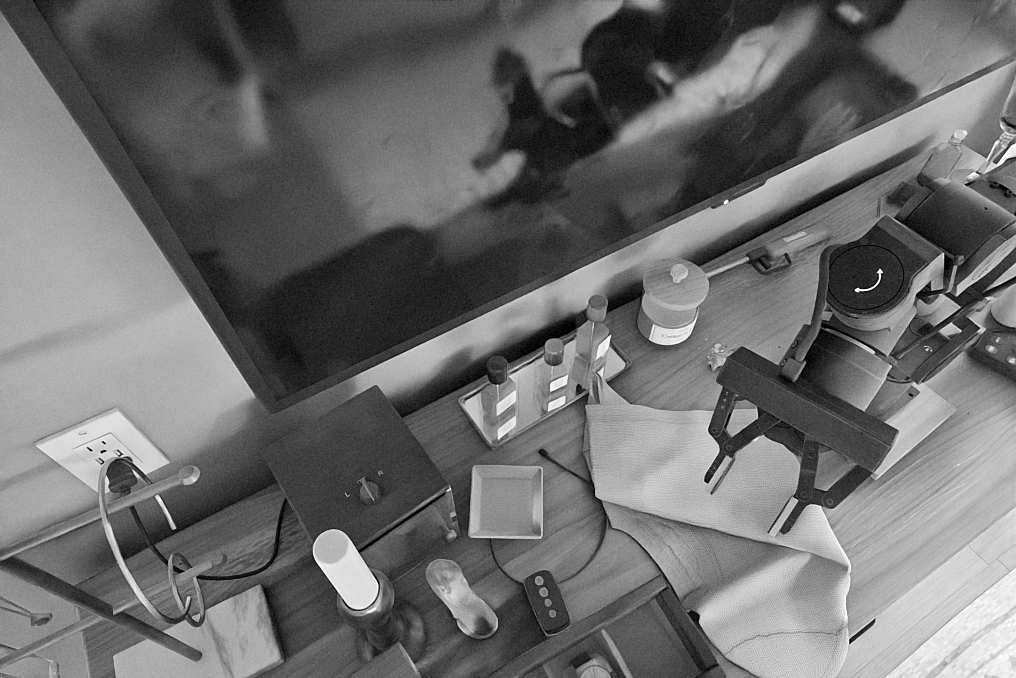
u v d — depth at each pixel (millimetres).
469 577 740
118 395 615
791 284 999
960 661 1473
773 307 973
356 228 389
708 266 1022
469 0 316
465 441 841
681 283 863
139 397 630
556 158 441
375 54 310
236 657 675
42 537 422
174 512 788
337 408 698
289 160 328
